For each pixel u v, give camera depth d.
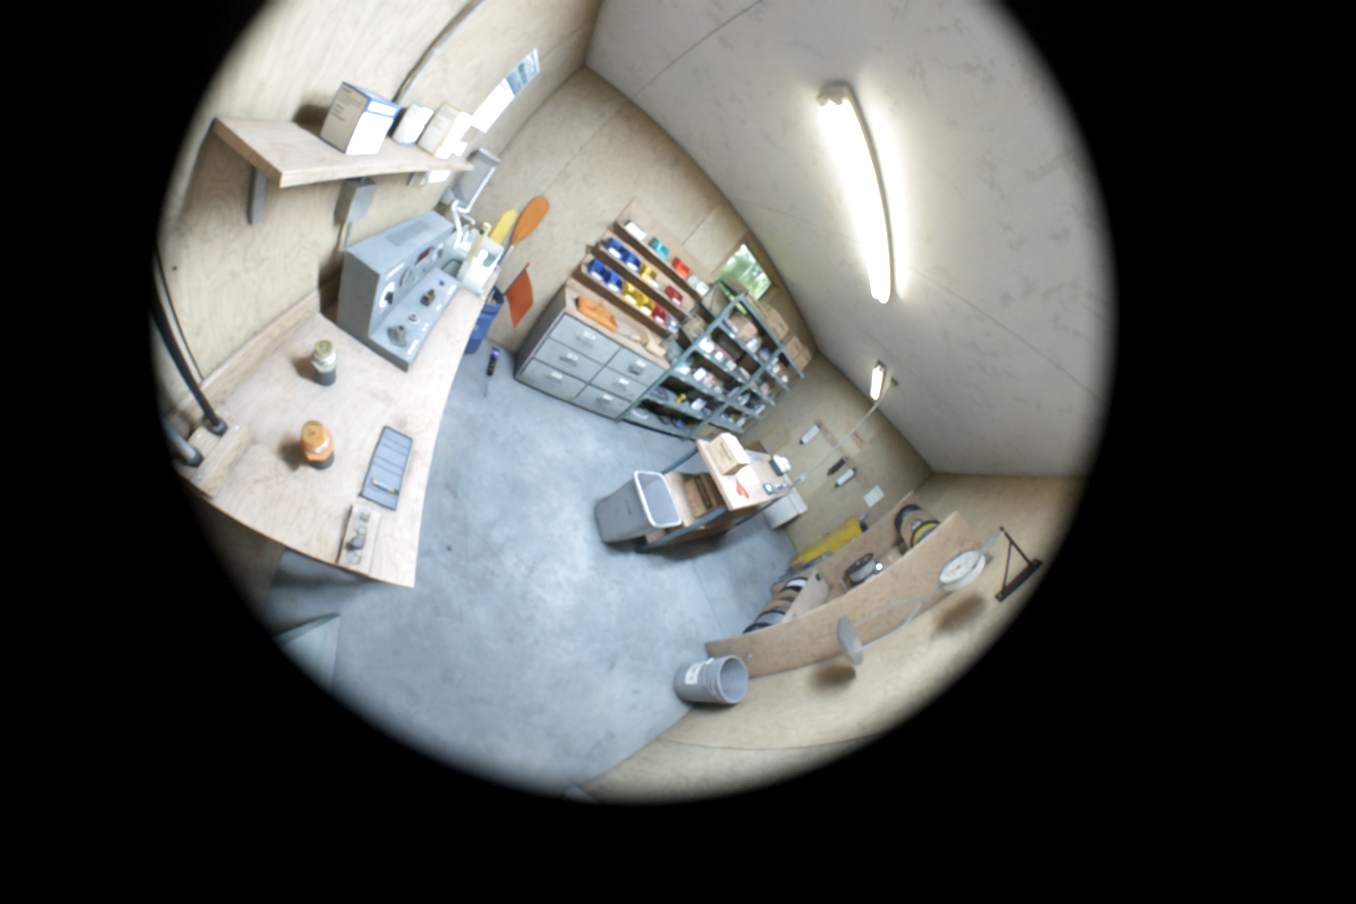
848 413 3.067
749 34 0.448
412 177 0.597
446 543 0.695
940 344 0.725
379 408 0.407
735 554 1.850
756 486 1.552
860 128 0.451
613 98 1.523
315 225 0.250
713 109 1.065
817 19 0.244
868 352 1.881
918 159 0.349
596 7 0.600
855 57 0.269
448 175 0.941
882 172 0.533
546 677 0.327
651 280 2.218
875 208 0.639
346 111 0.131
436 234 0.731
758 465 1.927
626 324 2.548
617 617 0.822
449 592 0.488
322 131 0.121
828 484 2.706
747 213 2.113
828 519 2.350
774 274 2.799
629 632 0.743
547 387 2.223
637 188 1.970
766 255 2.644
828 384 3.610
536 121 1.475
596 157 1.757
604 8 0.618
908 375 1.275
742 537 2.171
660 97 1.282
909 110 0.262
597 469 1.963
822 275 1.766
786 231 1.746
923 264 0.612
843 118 0.446
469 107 0.636
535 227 1.877
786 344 2.984
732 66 0.661
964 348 0.535
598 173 1.829
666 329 2.537
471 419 1.478
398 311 0.617
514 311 1.711
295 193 0.154
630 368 2.338
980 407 0.486
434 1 0.134
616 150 1.765
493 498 1.131
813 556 1.824
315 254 0.287
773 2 0.274
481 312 1.739
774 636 0.575
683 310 2.479
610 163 1.810
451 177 0.992
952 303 0.528
